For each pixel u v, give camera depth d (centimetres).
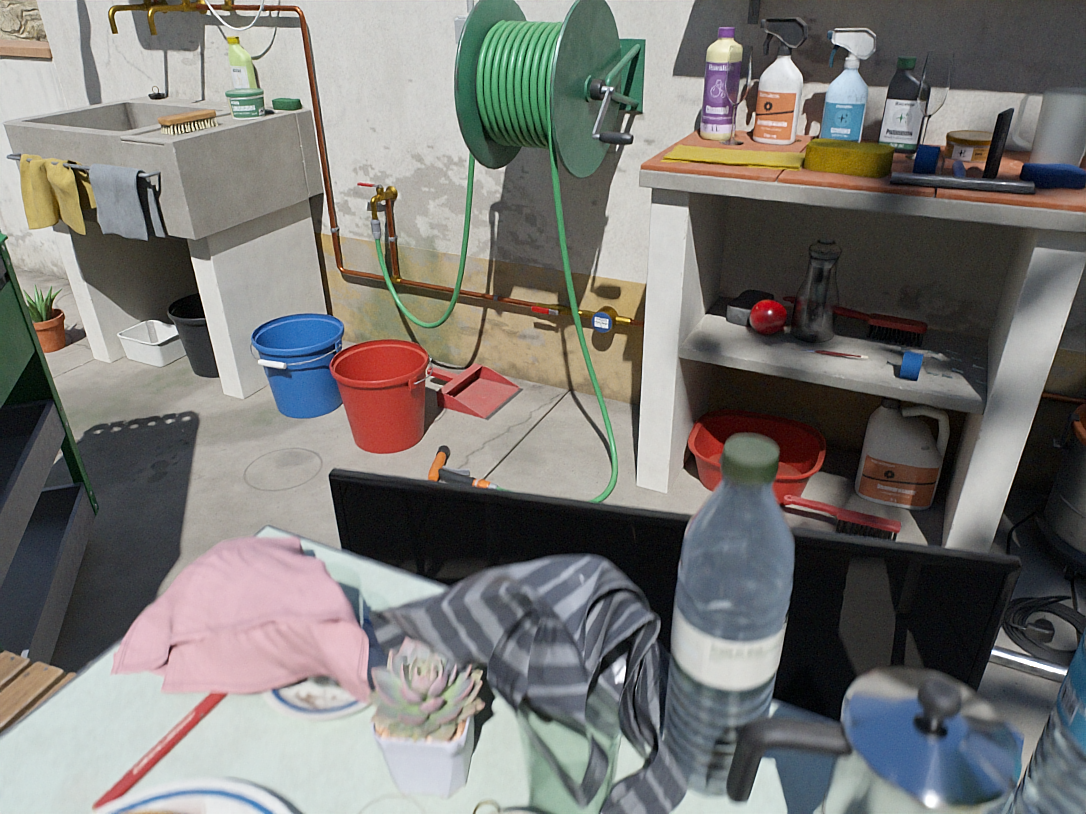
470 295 266.2
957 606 106.6
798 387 232.5
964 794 40.7
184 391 273.2
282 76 264.7
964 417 215.1
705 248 200.0
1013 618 174.9
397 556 126.7
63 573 173.5
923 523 204.8
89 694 68.1
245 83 265.0
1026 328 159.0
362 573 80.9
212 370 279.5
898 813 42.2
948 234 196.9
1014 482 216.9
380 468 230.5
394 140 256.4
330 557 83.2
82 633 175.8
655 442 211.4
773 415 240.2
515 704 53.6
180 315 282.5
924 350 192.7
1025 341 160.1
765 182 166.0
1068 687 46.5
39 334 296.2
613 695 66.3
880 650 113.2
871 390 179.9
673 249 184.8
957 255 198.1
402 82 245.7
